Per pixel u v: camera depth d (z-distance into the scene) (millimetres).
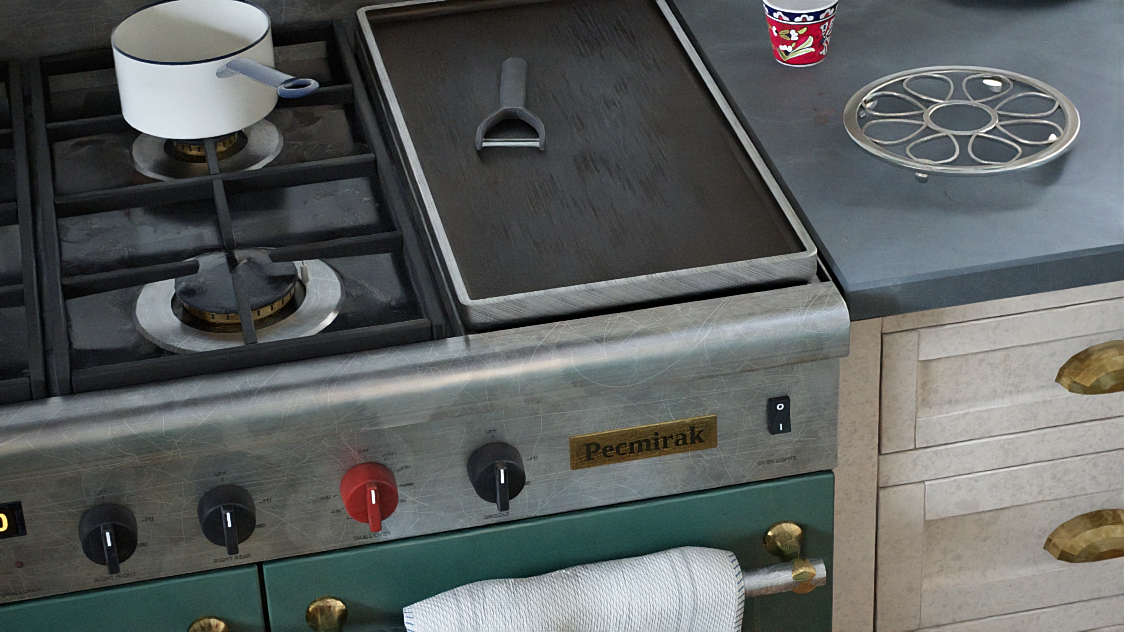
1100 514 2196
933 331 2066
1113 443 2165
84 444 1879
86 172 2277
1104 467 2177
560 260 2031
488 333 1958
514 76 2290
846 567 2171
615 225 2077
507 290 1996
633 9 2431
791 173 2153
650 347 1947
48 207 2135
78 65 2390
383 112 2301
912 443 2119
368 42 2362
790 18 2289
